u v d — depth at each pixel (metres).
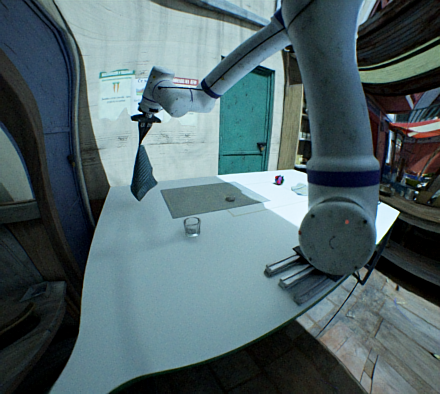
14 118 0.311
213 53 1.544
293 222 0.822
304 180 1.578
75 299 0.629
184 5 1.158
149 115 0.705
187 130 1.765
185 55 1.441
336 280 0.425
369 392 0.590
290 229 0.761
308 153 2.701
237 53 0.469
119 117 1.420
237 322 0.363
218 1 1.209
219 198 1.075
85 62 1.032
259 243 0.663
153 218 0.816
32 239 0.460
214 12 1.297
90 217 1.543
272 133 2.268
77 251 1.119
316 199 0.310
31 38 0.676
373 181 0.240
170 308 0.390
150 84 0.587
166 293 0.433
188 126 1.751
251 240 0.680
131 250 0.588
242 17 1.390
